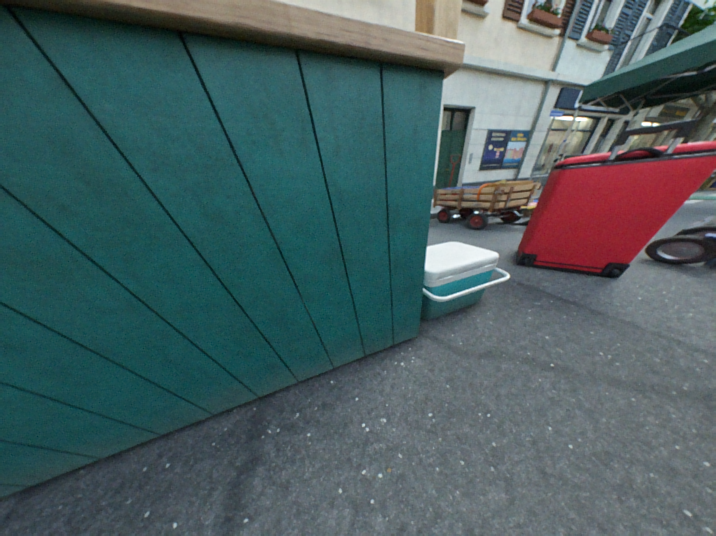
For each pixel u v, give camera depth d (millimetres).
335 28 195
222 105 203
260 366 438
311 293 383
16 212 188
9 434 301
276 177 256
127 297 263
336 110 242
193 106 195
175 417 420
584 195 857
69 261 221
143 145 196
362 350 572
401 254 421
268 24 177
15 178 177
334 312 438
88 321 260
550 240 1019
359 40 206
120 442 398
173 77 181
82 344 273
